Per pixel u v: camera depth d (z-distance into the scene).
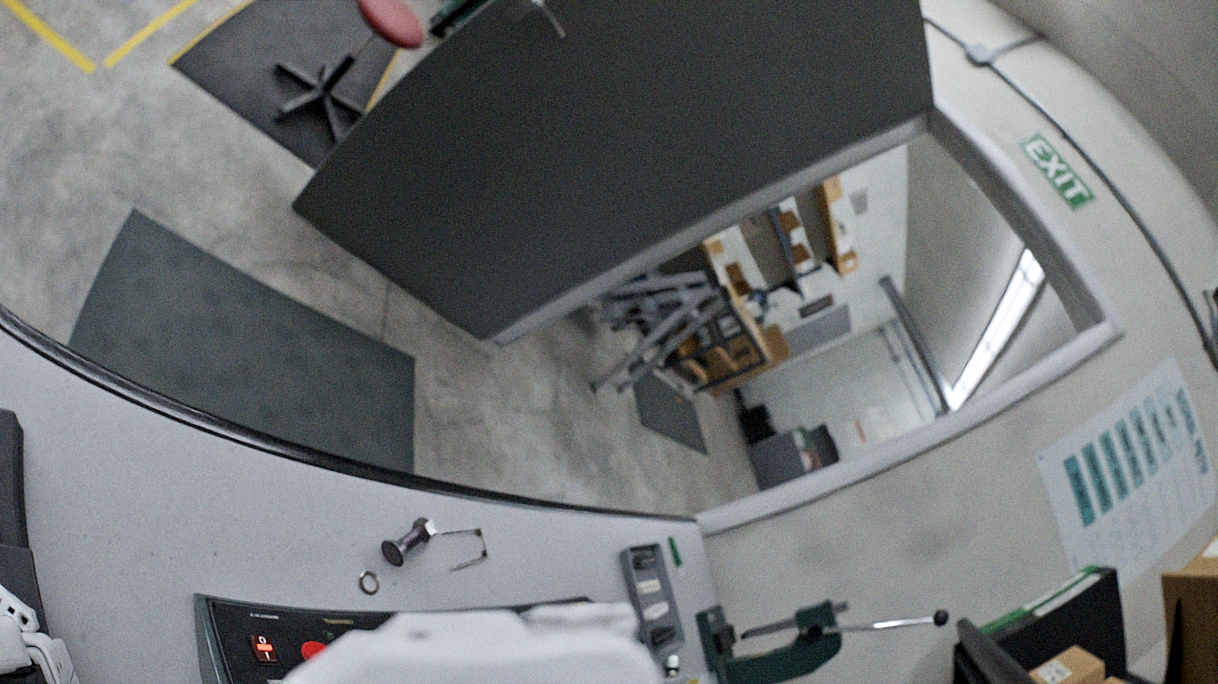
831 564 0.935
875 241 4.263
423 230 1.362
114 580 0.112
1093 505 0.614
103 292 0.502
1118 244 0.729
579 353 2.682
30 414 0.083
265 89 1.109
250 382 0.864
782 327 5.420
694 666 0.710
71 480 0.107
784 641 0.909
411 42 1.212
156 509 0.167
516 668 0.054
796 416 6.267
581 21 0.927
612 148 1.252
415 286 1.551
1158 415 0.550
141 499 0.158
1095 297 0.747
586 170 1.301
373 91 1.741
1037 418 0.780
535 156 1.231
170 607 0.144
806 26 0.977
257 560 0.226
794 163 1.370
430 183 1.229
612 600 0.603
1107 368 0.690
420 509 0.395
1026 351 2.456
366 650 0.050
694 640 0.759
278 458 0.281
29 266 0.281
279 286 1.042
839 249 3.835
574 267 1.620
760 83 1.124
